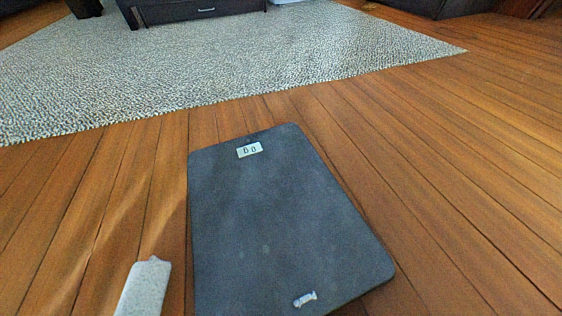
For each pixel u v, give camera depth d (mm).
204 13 1354
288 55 886
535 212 350
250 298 276
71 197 426
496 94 600
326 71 759
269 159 451
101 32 1328
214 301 276
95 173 469
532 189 380
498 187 387
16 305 297
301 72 765
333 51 889
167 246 344
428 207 367
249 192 394
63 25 1532
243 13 1478
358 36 1004
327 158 462
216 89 709
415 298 277
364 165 442
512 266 296
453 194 382
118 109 653
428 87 647
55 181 459
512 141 467
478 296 275
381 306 273
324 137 511
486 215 351
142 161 488
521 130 490
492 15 1128
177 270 317
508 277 287
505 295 274
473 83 649
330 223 342
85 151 525
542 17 1042
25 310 292
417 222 349
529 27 968
